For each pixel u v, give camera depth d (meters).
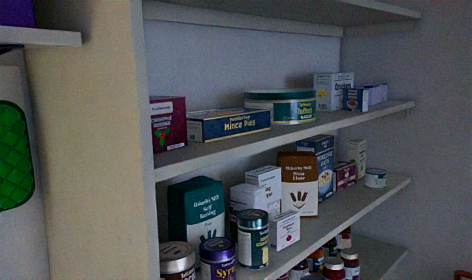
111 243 0.662
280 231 0.991
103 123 0.623
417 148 1.589
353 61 1.693
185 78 1.050
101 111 0.621
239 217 0.895
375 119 1.673
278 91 1.072
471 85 1.447
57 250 0.785
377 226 1.743
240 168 1.267
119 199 0.628
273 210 1.135
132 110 0.572
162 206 1.031
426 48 1.516
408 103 1.509
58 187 0.745
